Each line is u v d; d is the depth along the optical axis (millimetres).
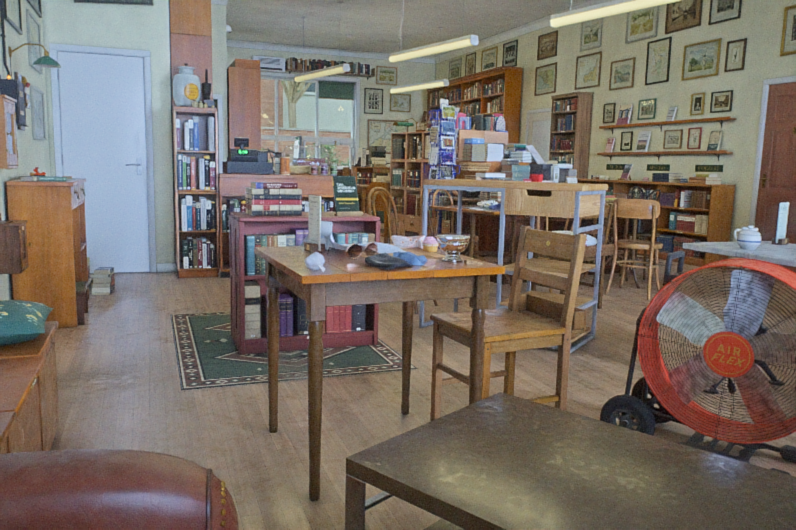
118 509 955
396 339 4103
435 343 2733
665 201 8127
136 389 3097
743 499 1276
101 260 6182
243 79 10125
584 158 10015
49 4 5739
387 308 4990
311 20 11532
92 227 6115
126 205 6189
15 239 3725
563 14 6553
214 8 9985
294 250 2502
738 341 2335
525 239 2847
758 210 7279
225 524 1020
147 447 2474
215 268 6133
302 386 3194
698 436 2589
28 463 972
